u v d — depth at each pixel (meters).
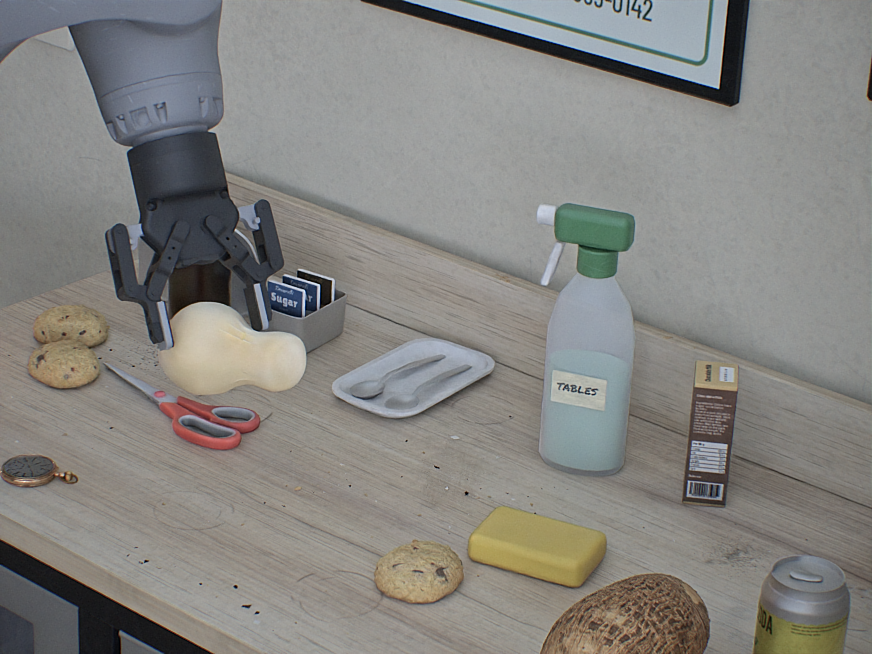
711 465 1.987
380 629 1.793
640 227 2.148
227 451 2.060
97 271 2.703
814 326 2.050
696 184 2.091
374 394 2.160
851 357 2.033
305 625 1.793
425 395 2.178
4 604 2.006
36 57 2.664
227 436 2.075
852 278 2.009
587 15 2.099
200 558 1.882
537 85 2.181
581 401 2.015
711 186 2.081
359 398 2.166
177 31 1.794
